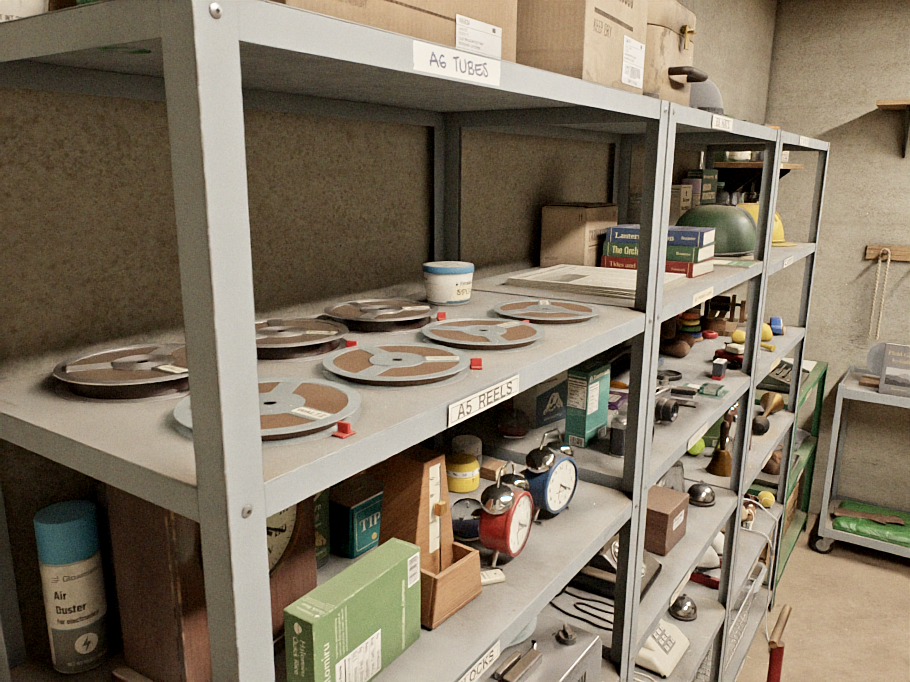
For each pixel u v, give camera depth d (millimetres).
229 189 494
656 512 1800
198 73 462
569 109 1285
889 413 3732
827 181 3693
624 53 1063
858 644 2909
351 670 816
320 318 1182
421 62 644
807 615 3097
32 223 839
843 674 2733
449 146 1441
